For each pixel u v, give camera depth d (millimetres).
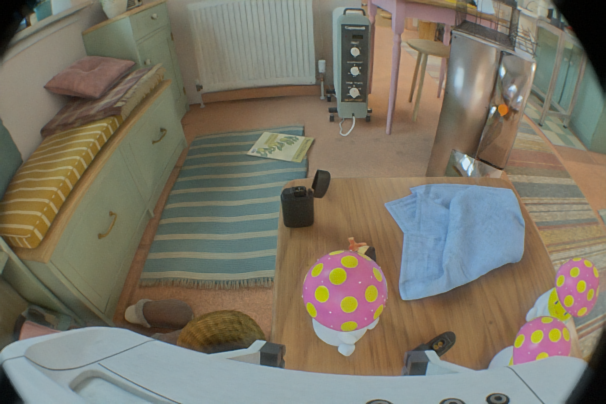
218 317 652
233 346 757
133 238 1036
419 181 489
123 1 998
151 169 1177
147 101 1103
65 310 743
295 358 304
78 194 706
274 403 67
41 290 649
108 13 999
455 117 897
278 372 86
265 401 68
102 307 797
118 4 984
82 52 1081
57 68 926
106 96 975
